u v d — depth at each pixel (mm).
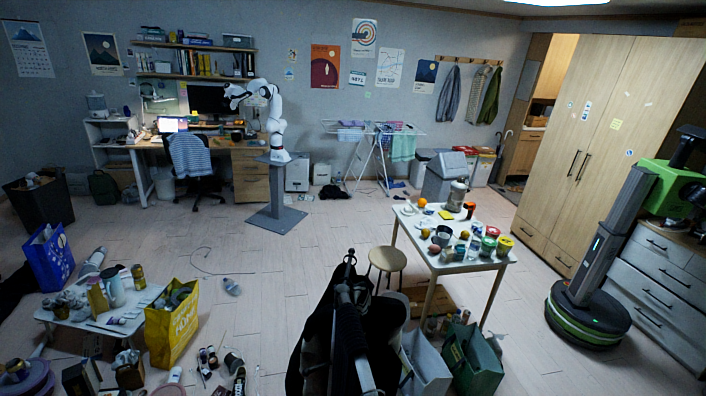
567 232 3001
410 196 4394
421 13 3895
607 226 2175
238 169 3601
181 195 3699
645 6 2412
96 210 3441
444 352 2191
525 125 4751
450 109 4481
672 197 1897
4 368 1796
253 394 1891
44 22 3133
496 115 4649
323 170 4368
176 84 3631
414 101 4382
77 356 2002
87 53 3318
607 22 3168
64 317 1910
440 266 1960
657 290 2404
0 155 3428
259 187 3756
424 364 2069
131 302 2073
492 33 4208
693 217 2531
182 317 2010
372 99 4234
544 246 3259
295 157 3350
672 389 2155
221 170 4195
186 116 3709
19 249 2807
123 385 1803
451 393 1999
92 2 3148
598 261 2216
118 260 2792
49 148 3627
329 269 2925
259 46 3653
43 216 2896
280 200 3492
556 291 2538
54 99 3431
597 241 2227
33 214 2850
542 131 4661
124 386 1809
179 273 2716
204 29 3460
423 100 4406
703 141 1846
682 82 2138
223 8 3415
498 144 5024
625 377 2204
